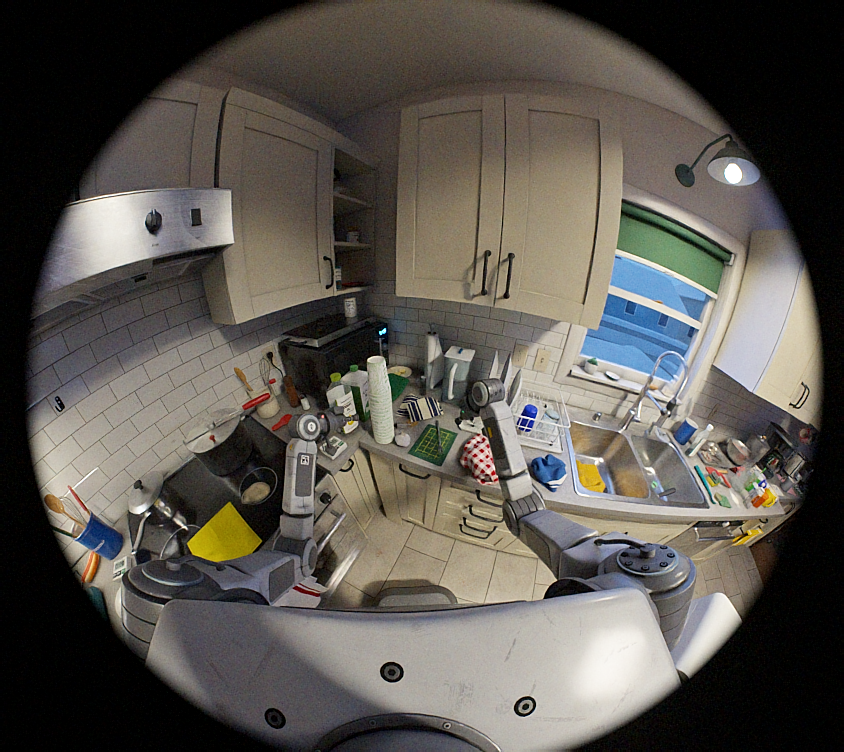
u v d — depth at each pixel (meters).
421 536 1.147
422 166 0.456
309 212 0.554
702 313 0.458
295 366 0.896
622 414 0.848
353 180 0.781
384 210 0.857
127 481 0.233
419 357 1.221
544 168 0.340
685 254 0.386
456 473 0.640
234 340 0.683
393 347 1.260
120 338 0.224
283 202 0.445
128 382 0.270
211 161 0.179
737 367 0.291
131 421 0.281
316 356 0.788
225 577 0.101
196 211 0.176
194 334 0.501
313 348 0.799
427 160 0.439
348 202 0.726
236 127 0.165
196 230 0.197
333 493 0.648
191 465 0.486
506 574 0.884
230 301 0.421
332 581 0.676
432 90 0.401
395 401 0.981
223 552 0.290
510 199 0.428
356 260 1.034
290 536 0.308
